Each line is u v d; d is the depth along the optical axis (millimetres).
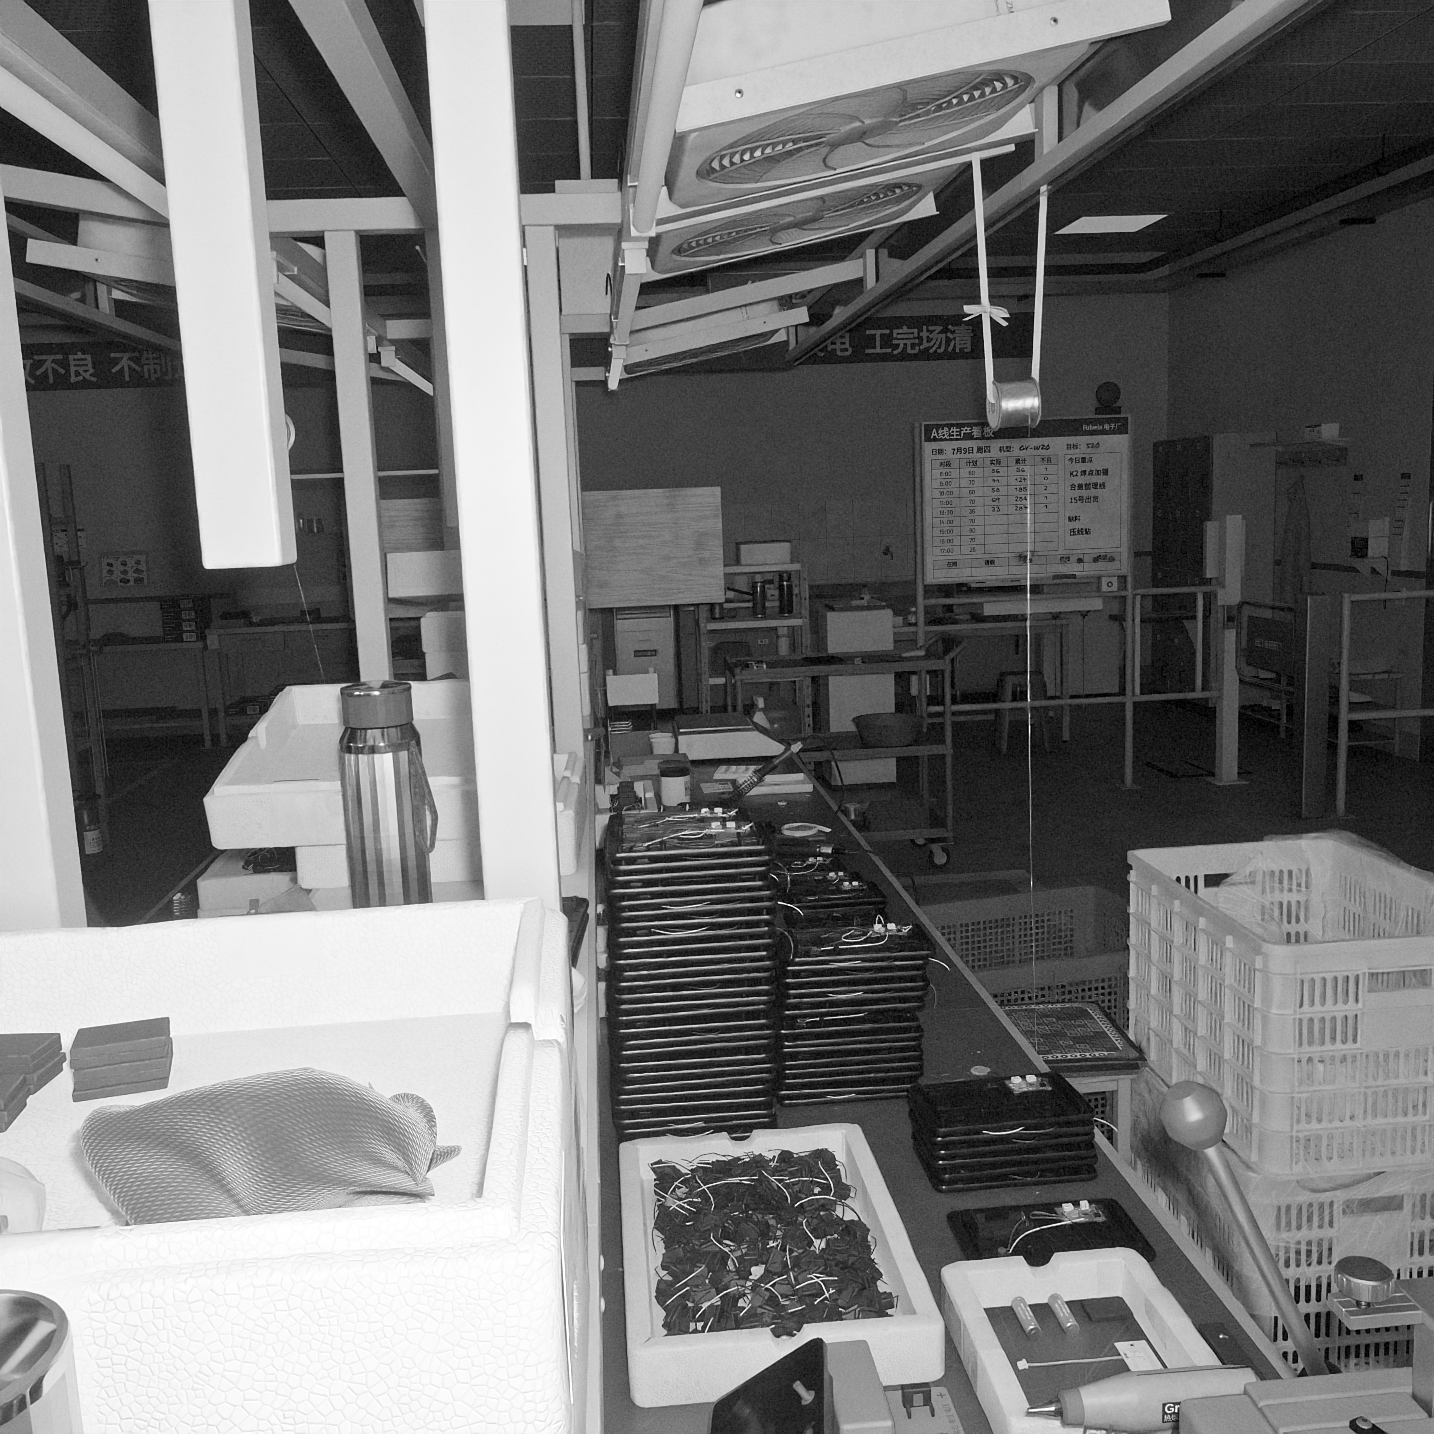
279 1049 677
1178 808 6537
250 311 691
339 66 1152
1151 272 10137
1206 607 8828
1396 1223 2304
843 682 7150
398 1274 390
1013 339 10122
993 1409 1148
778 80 1392
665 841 1593
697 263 2304
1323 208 8004
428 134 6137
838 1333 1212
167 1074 635
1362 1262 763
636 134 1372
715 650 7228
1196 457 8856
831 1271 1314
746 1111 1634
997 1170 1556
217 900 2539
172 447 9740
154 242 2475
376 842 1344
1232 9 1348
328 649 10042
